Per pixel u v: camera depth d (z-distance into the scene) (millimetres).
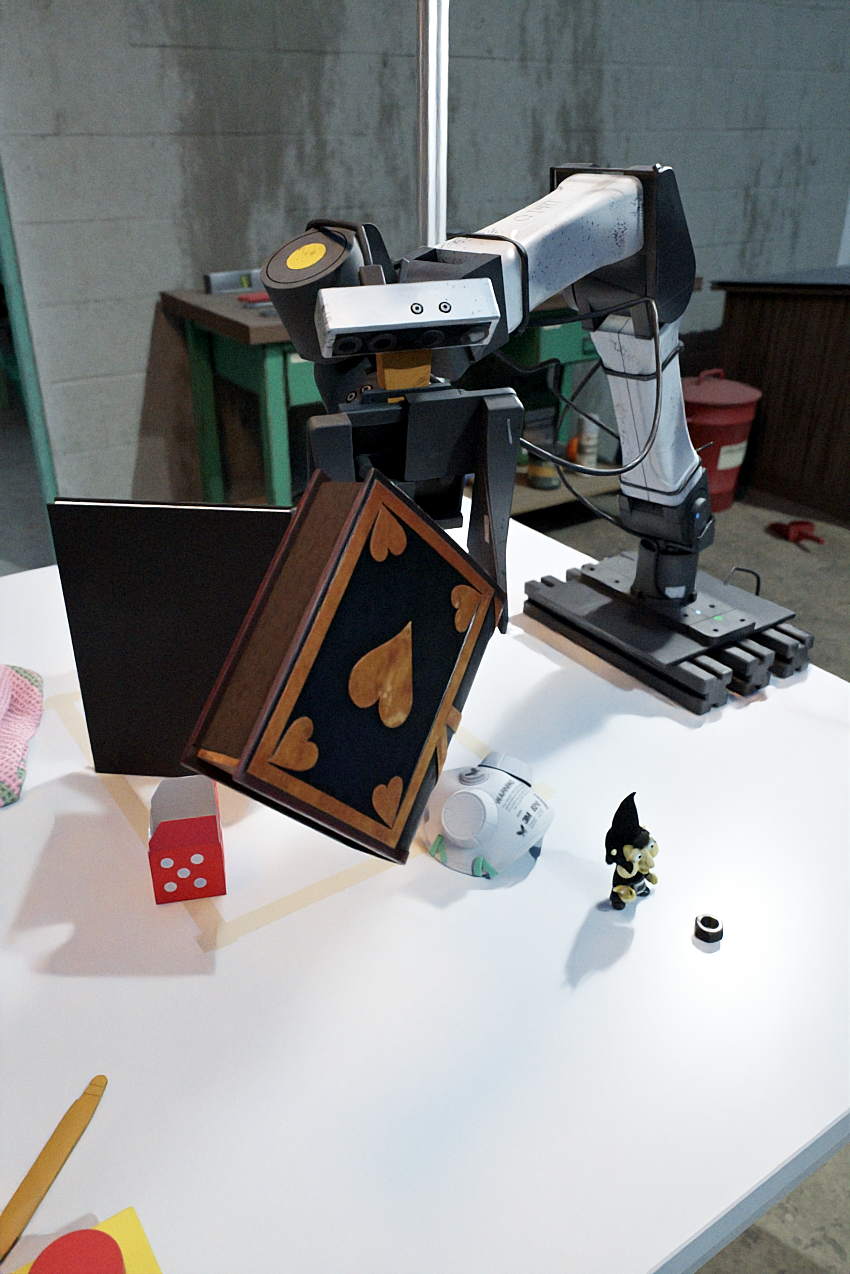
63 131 2490
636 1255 509
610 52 3268
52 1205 531
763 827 813
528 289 666
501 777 782
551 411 3364
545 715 962
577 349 2929
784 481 3654
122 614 799
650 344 828
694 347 4015
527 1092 593
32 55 2393
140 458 2927
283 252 566
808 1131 571
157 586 785
